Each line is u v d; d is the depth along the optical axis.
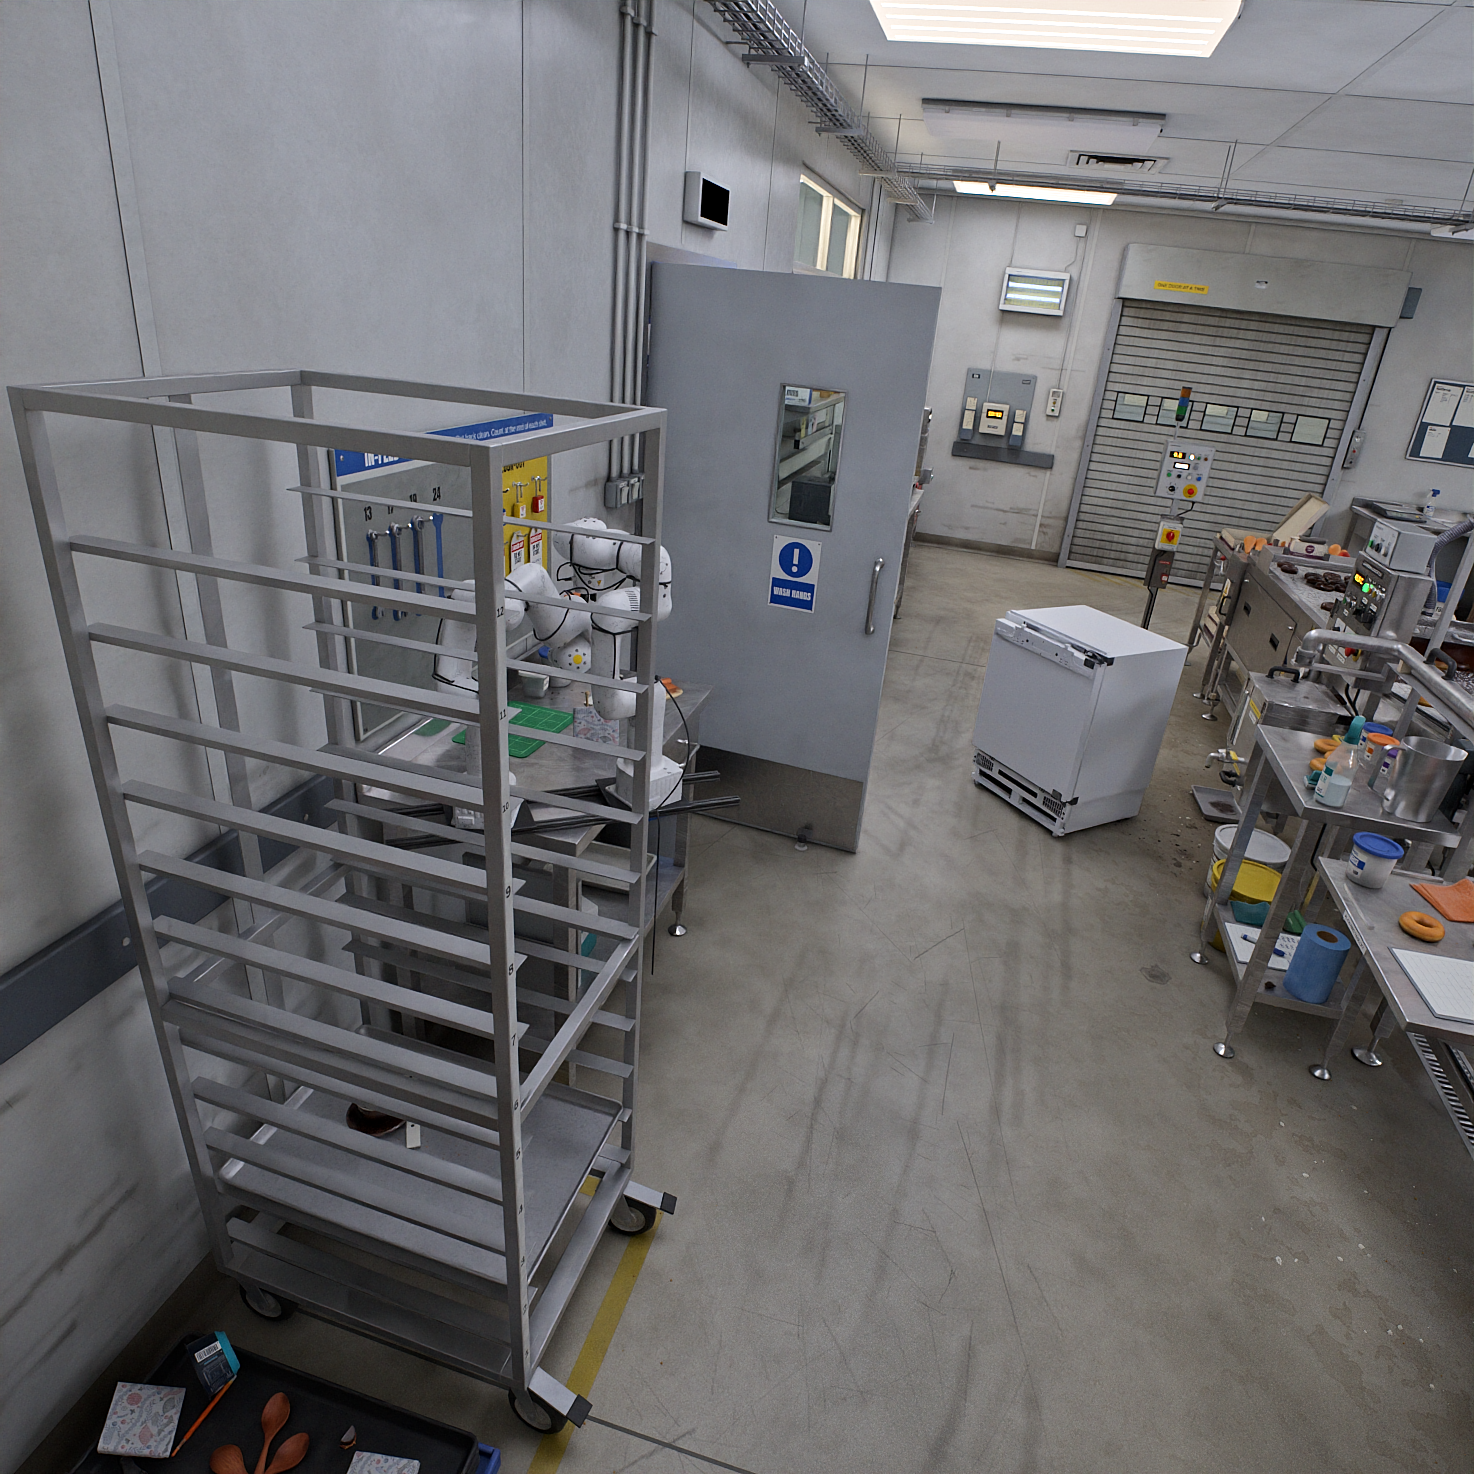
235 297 1.516
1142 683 3.851
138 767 1.507
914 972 3.118
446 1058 2.083
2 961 1.328
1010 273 7.880
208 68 1.376
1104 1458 1.781
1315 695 3.630
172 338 1.415
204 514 1.440
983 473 8.691
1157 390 7.995
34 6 1.119
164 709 1.538
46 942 1.394
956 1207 2.290
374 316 1.860
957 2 2.992
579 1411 1.677
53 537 1.187
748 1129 2.458
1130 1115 2.613
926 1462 1.752
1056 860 3.863
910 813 4.121
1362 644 2.883
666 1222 2.183
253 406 1.601
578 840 2.003
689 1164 2.339
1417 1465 1.803
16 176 1.142
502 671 1.087
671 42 2.965
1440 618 2.726
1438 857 4.178
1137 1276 2.152
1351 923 2.020
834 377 3.105
